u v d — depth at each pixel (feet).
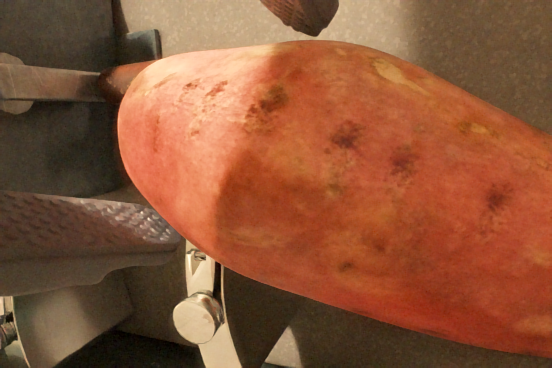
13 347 0.922
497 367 0.816
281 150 0.336
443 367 0.864
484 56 0.698
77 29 0.885
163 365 1.105
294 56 0.366
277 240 0.347
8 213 0.324
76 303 1.049
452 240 0.319
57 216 0.360
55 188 0.856
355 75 0.342
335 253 0.337
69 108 0.877
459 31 0.704
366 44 0.772
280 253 0.354
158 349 1.184
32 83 0.712
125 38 0.979
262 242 0.355
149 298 1.189
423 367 0.883
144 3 0.954
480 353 0.824
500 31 0.679
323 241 0.334
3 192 0.346
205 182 0.367
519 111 0.696
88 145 0.932
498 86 0.700
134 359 1.142
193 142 0.375
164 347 1.193
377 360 0.926
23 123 0.781
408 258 0.327
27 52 0.780
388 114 0.330
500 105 0.705
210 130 0.366
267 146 0.340
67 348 1.005
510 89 0.693
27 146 0.791
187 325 0.616
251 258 0.374
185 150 0.382
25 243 0.304
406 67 0.359
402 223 0.320
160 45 0.964
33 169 0.806
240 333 0.671
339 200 0.324
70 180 0.891
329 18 0.392
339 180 0.325
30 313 0.928
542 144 0.340
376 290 0.351
